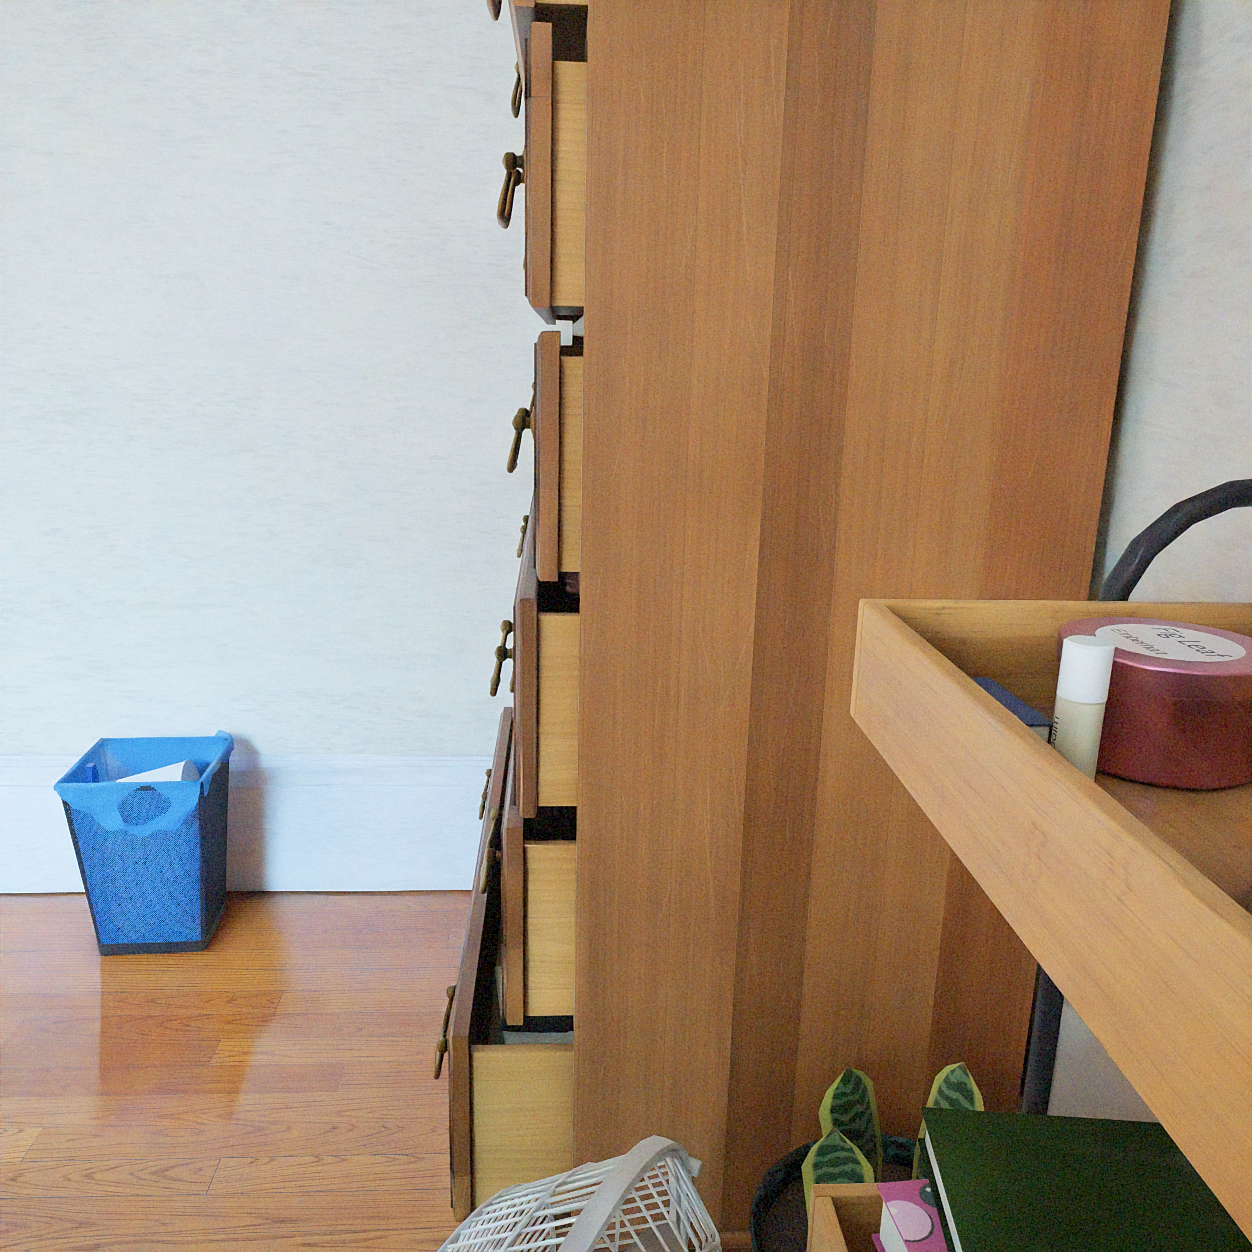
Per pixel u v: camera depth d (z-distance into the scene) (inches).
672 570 32.67
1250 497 19.93
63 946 67.94
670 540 32.43
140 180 63.40
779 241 30.37
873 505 32.48
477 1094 38.10
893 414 31.81
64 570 69.08
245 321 65.75
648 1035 36.85
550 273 30.83
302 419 67.44
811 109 29.52
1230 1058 8.81
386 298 65.85
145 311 65.29
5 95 61.87
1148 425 32.88
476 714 73.09
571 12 31.15
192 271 64.85
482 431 68.23
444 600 70.93
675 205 29.98
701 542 32.49
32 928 69.87
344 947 68.57
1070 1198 20.33
